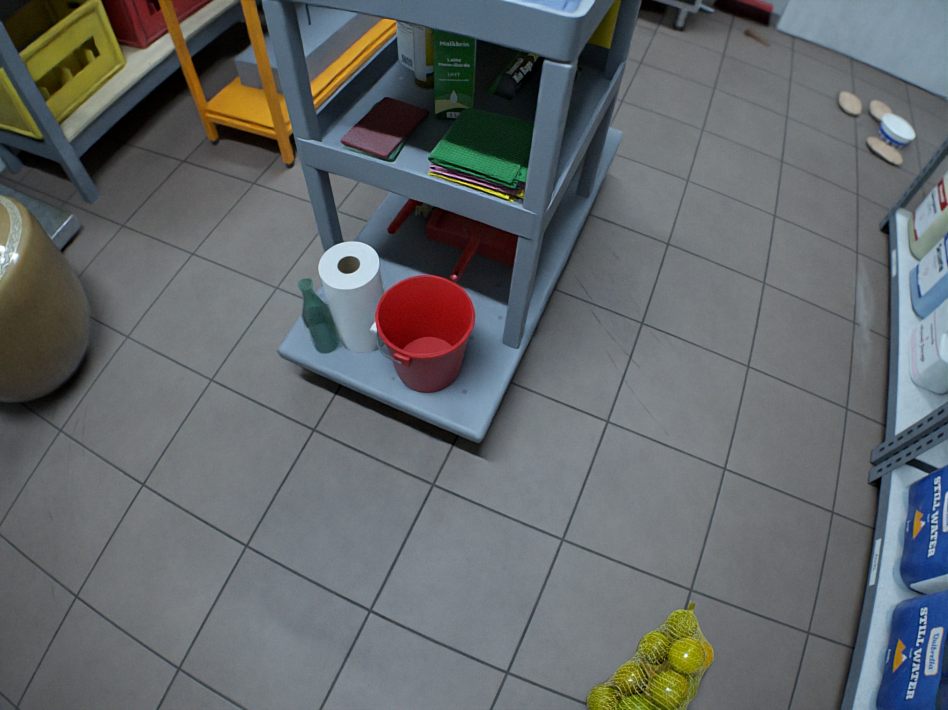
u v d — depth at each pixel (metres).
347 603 1.122
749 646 1.098
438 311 1.158
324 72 1.708
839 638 1.101
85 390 1.316
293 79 0.824
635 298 1.509
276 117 1.516
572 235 1.393
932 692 0.781
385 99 1.047
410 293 1.106
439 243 1.363
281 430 1.295
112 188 1.652
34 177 1.683
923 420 1.129
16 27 1.368
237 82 1.683
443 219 1.395
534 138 0.751
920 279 1.393
